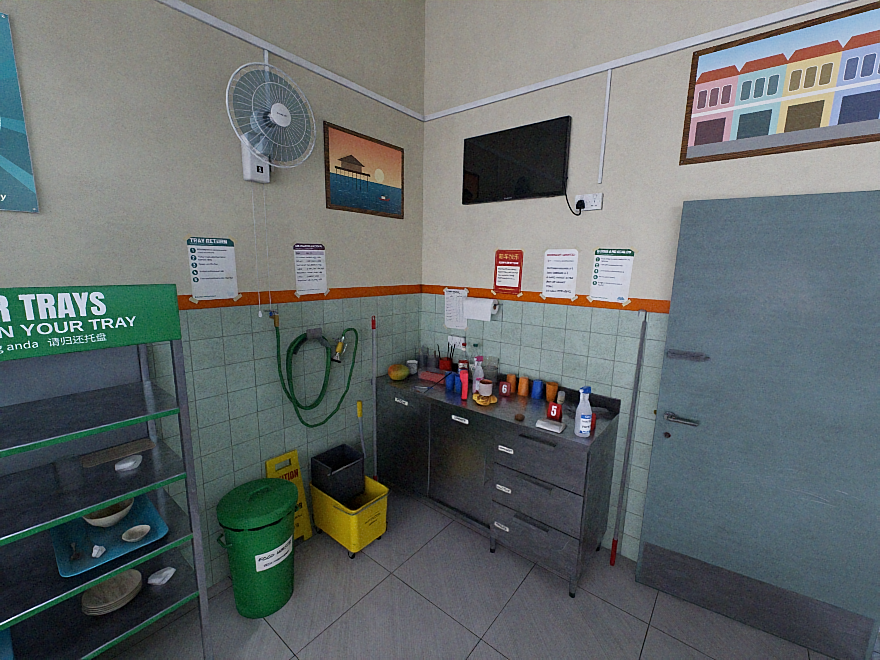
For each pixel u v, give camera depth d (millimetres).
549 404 2143
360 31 2345
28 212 1369
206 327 1874
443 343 3013
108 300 1206
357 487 2447
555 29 2201
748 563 1843
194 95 1719
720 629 1868
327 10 2161
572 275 2313
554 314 2413
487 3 2439
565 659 1711
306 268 2259
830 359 1591
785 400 1685
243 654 1706
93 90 1463
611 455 2207
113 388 1586
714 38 1752
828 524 1669
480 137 2521
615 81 2043
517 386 2619
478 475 2330
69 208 1453
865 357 1537
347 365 2589
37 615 1418
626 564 2265
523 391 2484
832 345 1582
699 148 1845
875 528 1594
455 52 2628
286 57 1995
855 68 1506
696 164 1869
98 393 1524
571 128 2214
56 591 1221
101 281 1551
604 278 2200
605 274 2194
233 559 1811
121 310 1234
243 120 1891
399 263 2857
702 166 1856
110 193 1539
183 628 1820
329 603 1968
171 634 1790
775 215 1616
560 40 2191
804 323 1617
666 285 2013
